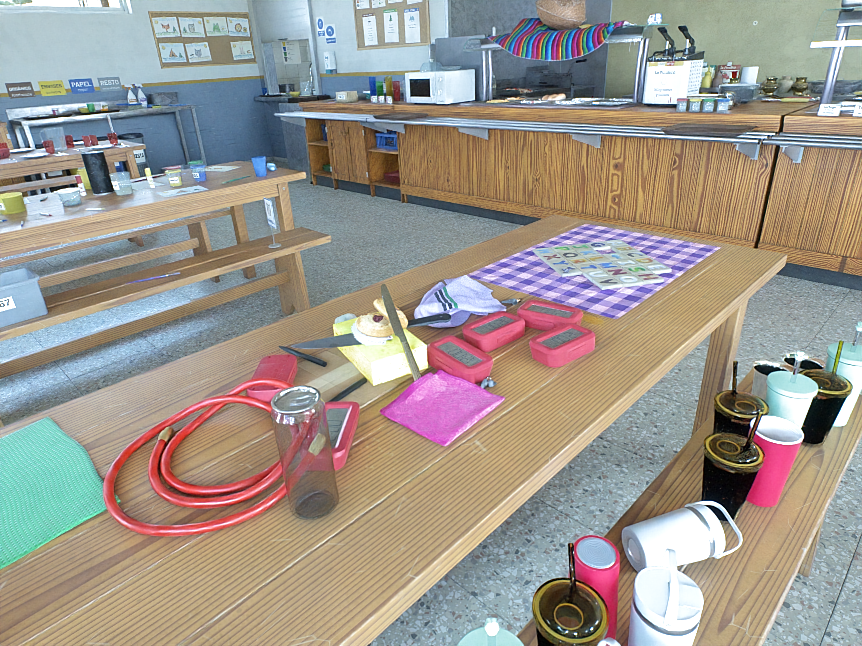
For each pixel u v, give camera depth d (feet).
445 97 15.171
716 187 10.972
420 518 2.354
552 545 5.202
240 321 10.138
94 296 7.555
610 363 3.425
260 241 9.522
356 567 2.143
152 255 11.325
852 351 4.061
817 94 14.476
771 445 3.334
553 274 4.819
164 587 2.104
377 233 14.817
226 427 3.021
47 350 7.404
